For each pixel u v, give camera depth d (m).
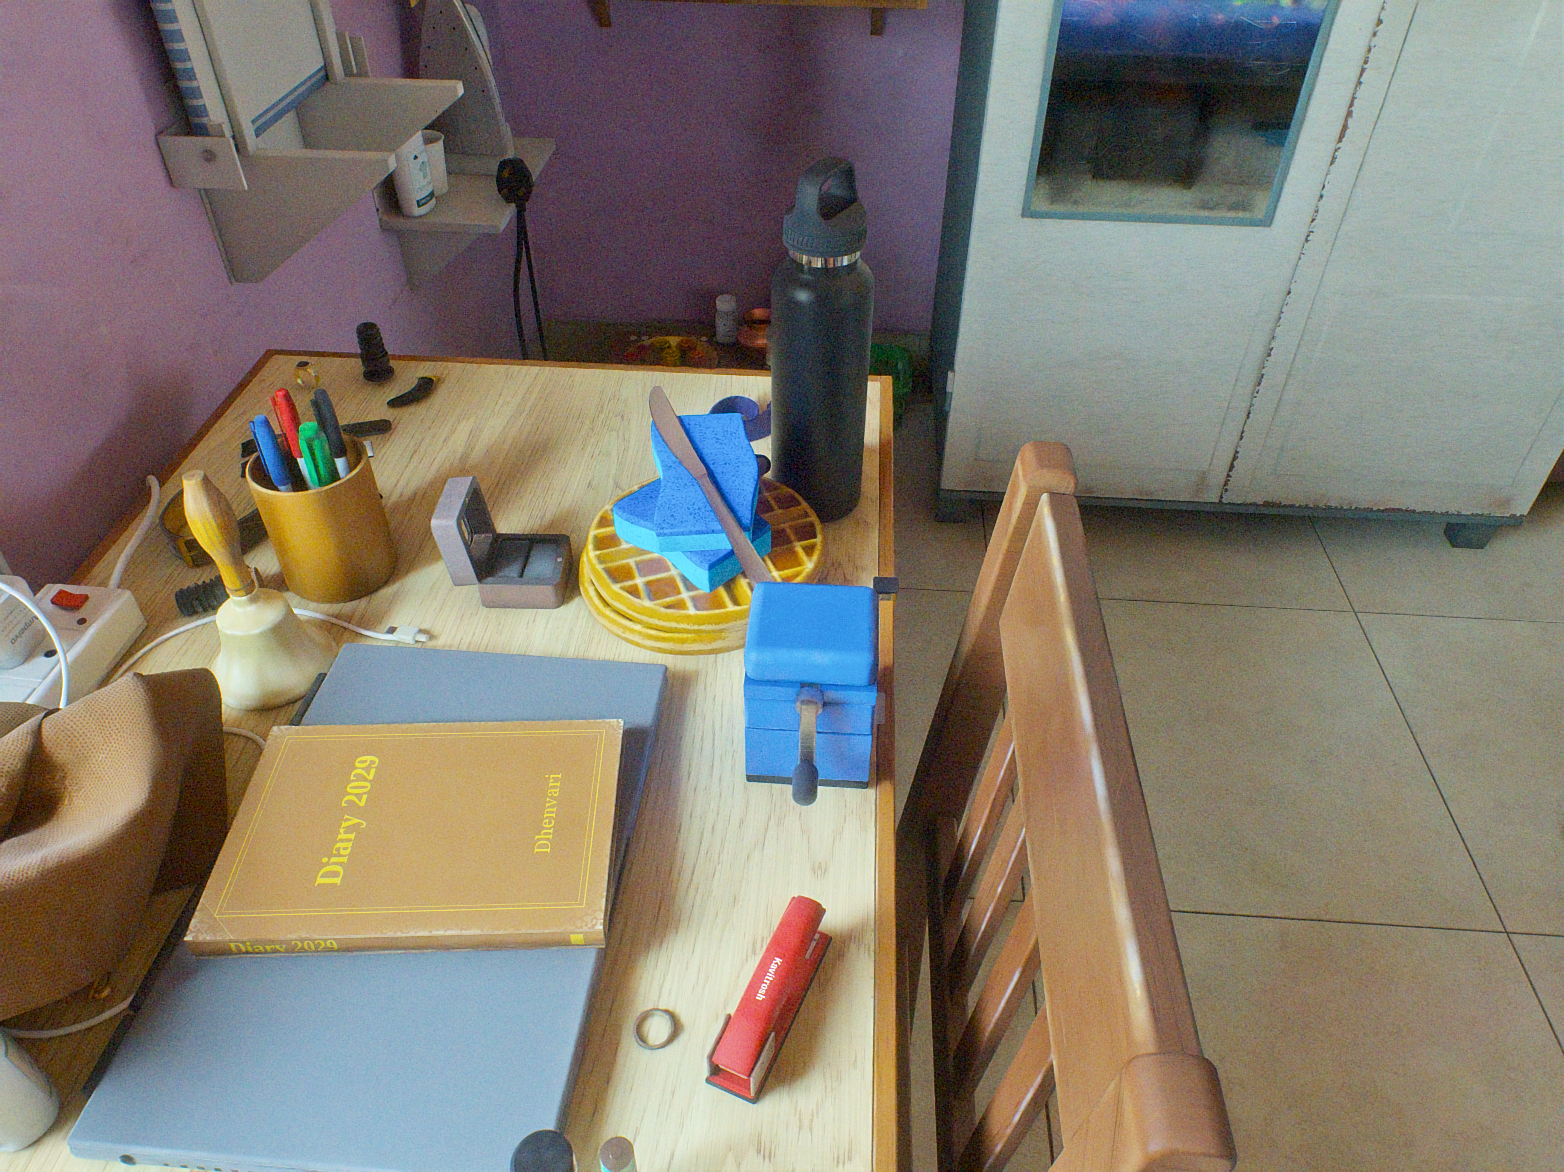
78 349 0.944
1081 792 0.470
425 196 1.524
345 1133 0.505
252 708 0.726
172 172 1.049
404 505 0.898
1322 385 1.718
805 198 0.721
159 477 0.923
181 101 1.064
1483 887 1.434
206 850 0.643
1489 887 1.434
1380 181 1.514
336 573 0.788
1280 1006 1.307
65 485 0.937
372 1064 0.529
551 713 0.700
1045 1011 0.495
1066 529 0.579
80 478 0.955
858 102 2.038
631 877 0.634
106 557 0.844
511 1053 0.534
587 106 2.075
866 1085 0.545
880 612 0.807
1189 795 1.542
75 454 0.947
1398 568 1.923
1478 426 1.746
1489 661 1.751
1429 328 1.645
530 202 2.204
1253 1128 1.199
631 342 2.271
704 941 0.604
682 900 0.623
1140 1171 0.341
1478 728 1.643
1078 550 0.567
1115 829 0.434
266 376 1.049
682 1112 0.534
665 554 0.789
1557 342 1.646
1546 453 1.775
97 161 0.955
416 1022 0.545
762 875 0.636
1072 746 0.490
